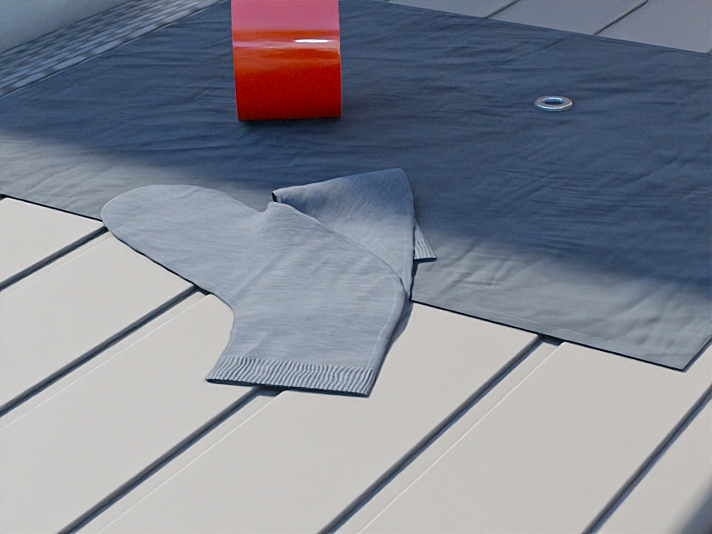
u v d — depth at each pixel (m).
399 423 0.742
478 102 1.106
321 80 1.031
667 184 0.974
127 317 0.841
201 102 1.118
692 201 0.951
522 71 1.160
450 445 0.731
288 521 0.676
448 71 1.163
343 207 0.930
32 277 0.892
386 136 1.054
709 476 0.705
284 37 1.021
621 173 0.991
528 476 0.701
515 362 0.796
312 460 0.717
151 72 1.176
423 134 1.056
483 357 0.795
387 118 1.083
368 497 0.695
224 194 0.971
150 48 1.224
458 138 1.048
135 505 0.689
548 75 1.151
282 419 0.748
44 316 0.844
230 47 1.222
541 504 0.682
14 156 1.038
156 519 0.679
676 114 1.077
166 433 0.739
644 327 0.815
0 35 1.408
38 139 1.063
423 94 1.122
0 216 0.959
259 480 0.703
